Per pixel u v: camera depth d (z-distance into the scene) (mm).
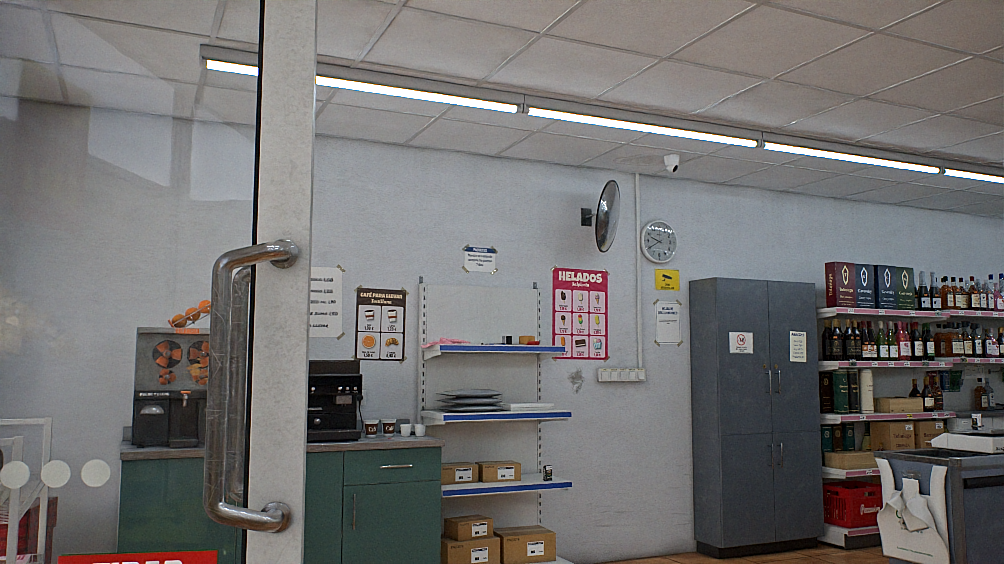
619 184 5487
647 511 5344
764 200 6025
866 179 5740
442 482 4462
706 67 3576
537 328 5051
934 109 4170
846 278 5801
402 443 4079
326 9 3013
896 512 4213
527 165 5199
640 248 5512
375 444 4020
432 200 4898
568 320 5221
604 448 5249
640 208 5543
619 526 5243
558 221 5258
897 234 6600
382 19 3099
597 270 5350
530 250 5152
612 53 3432
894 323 6249
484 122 4410
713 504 5315
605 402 5284
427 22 3124
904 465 4213
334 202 4641
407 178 4843
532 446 4962
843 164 5314
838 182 5835
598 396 5265
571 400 5178
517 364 4970
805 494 5544
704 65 3559
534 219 5184
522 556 4556
